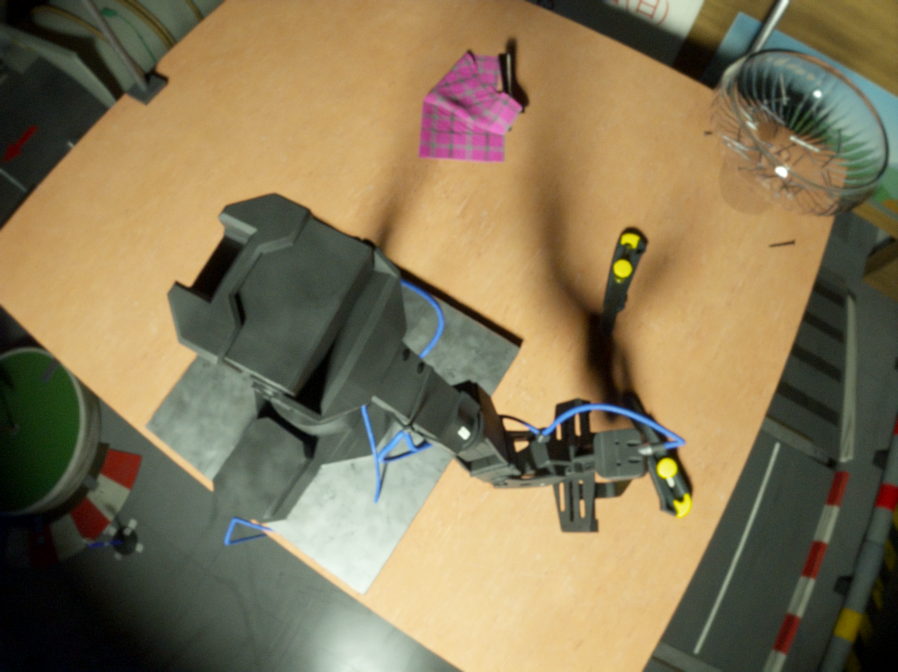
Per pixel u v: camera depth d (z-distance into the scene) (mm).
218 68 885
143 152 829
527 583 621
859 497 1335
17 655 1222
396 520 632
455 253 760
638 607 608
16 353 1414
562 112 840
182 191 802
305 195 794
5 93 1865
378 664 1237
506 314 730
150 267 760
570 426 565
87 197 804
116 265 763
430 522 645
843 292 1517
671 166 806
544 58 879
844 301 1497
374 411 665
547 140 822
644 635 597
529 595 616
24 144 1768
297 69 878
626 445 463
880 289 1526
